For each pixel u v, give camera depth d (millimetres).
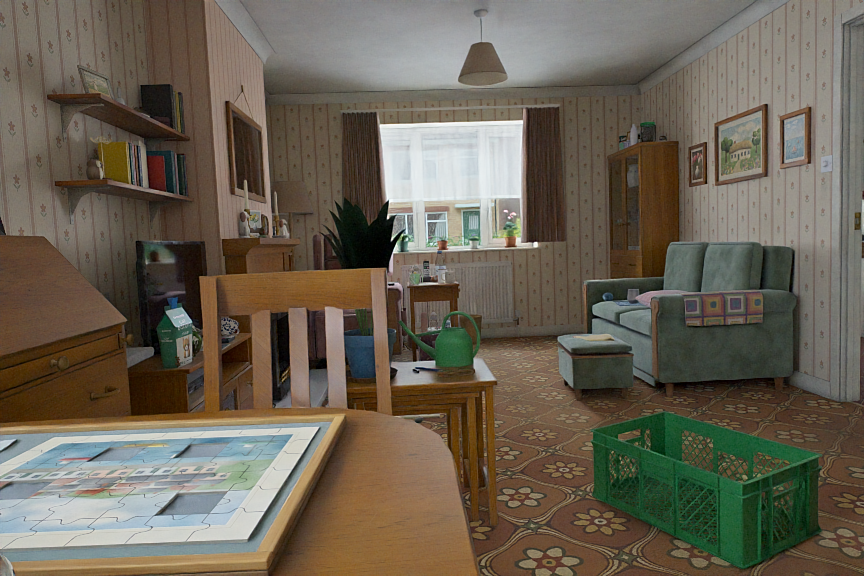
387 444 651
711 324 3398
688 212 4908
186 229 3123
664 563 1736
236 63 3596
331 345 1250
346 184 5552
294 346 1240
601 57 4784
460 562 405
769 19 3733
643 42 4451
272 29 3887
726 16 3980
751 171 3984
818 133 3339
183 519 465
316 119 5624
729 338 3444
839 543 1807
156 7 3034
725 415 3104
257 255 3479
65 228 2237
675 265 4506
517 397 3620
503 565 1760
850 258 3191
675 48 4627
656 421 2338
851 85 3122
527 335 5872
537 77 5303
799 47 3466
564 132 5760
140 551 423
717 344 3444
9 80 1953
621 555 1789
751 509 1692
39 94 2112
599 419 3122
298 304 1260
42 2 2154
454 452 2055
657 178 5002
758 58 3864
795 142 3519
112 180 2228
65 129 2252
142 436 683
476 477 2025
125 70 2787
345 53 4430
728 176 4268
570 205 5815
